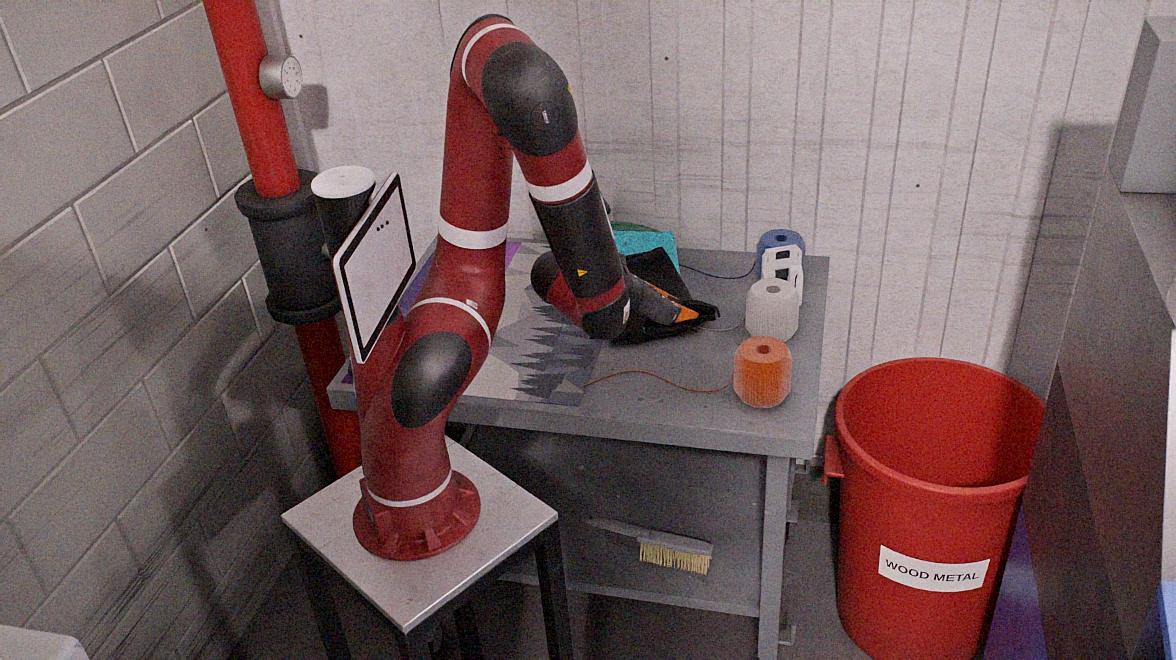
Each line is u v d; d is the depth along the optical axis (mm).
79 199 1873
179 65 2114
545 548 1646
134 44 1977
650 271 2049
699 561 2111
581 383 1880
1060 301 2191
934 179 2102
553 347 1983
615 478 2377
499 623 2511
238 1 1993
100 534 2003
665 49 2072
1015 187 2070
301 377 2714
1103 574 1358
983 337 2287
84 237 1893
